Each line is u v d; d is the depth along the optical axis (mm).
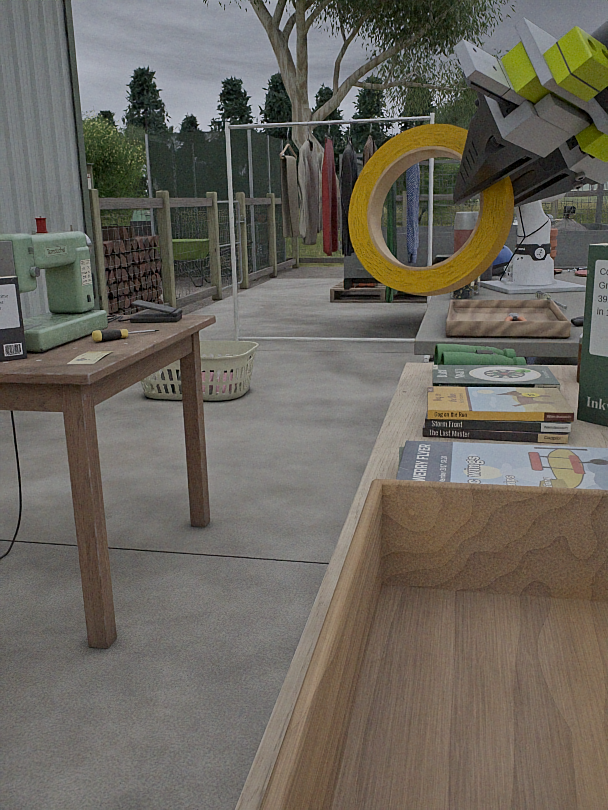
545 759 433
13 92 4845
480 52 389
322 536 2551
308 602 2133
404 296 8803
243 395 4451
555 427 1011
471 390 1131
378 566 601
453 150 491
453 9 25673
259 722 1645
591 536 587
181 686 1774
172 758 1544
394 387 4553
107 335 2083
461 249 487
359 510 810
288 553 2433
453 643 548
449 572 618
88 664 1869
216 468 3232
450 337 1806
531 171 482
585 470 825
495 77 387
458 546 610
